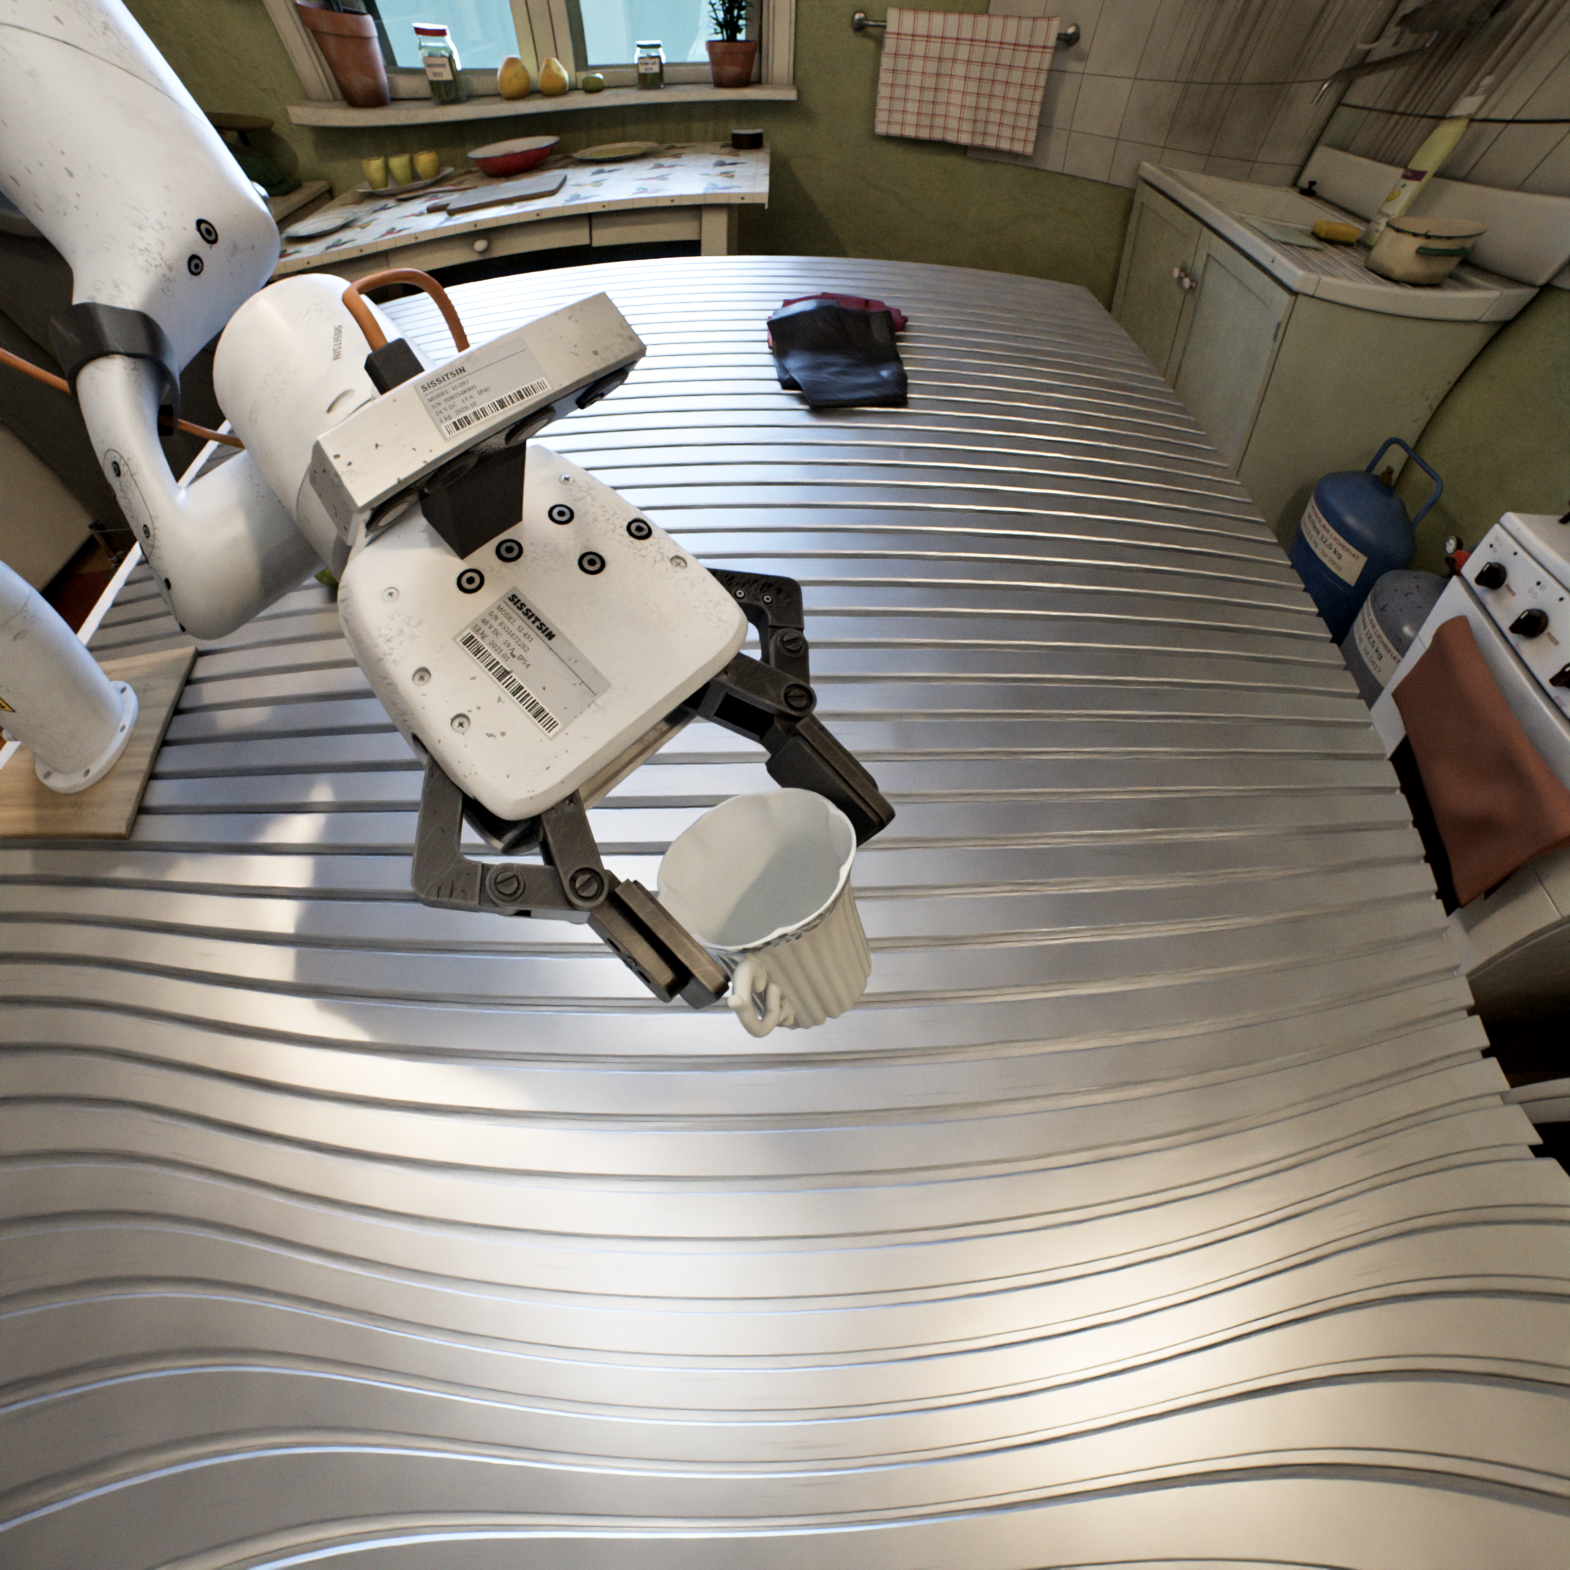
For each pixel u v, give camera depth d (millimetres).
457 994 487
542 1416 344
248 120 1622
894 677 641
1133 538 753
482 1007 496
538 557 239
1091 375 952
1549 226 1242
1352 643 1444
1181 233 1677
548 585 237
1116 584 712
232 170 262
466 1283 397
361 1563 299
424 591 226
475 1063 475
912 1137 450
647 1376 365
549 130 1768
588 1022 482
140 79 243
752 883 290
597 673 236
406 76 1645
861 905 531
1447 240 1229
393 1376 354
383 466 168
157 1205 380
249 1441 329
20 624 451
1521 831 755
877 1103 461
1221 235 1509
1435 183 1427
